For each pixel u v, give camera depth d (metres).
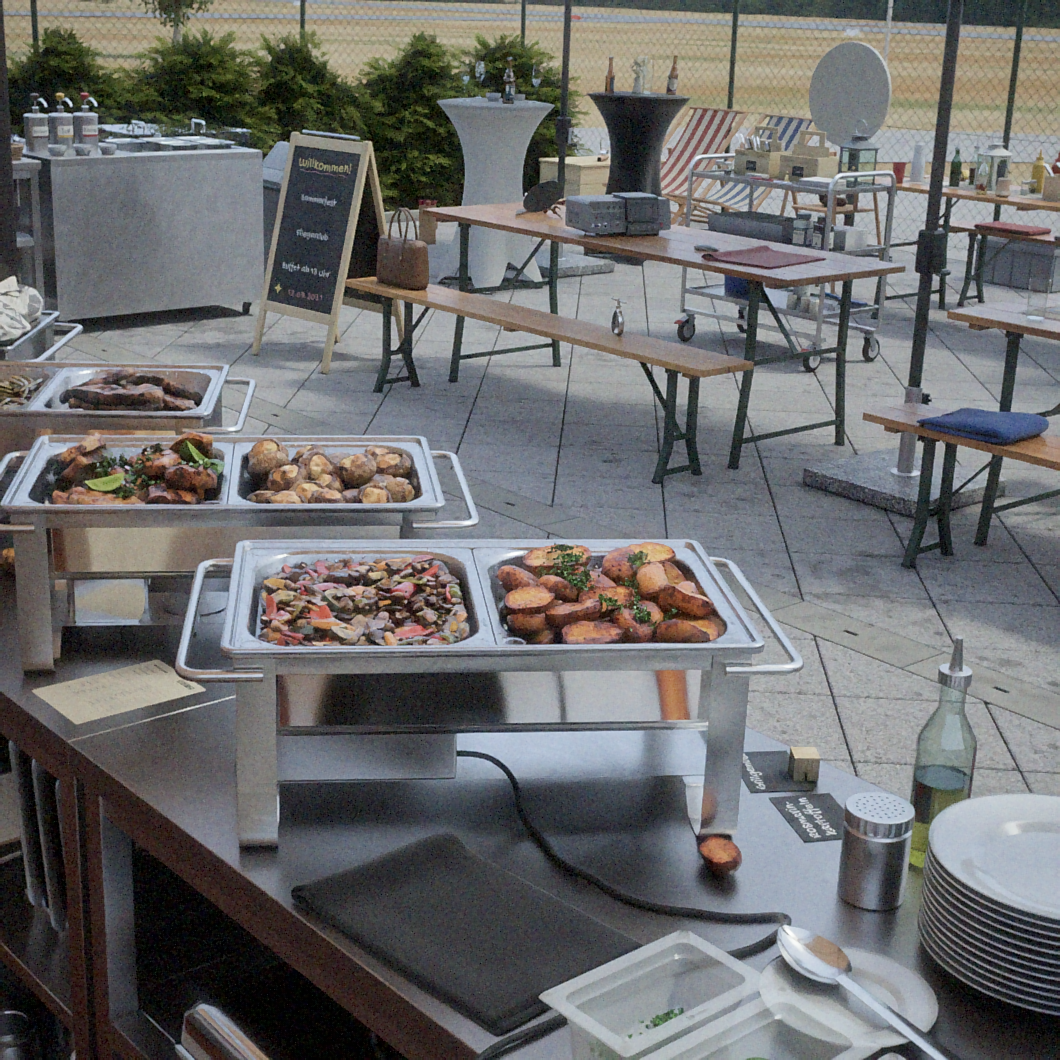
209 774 1.916
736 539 5.689
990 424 5.140
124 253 8.553
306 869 1.719
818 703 4.386
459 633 1.779
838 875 1.706
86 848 2.056
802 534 5.769
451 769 1.849
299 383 7.669
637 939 1.613
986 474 6.336
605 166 13.247
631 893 1.696
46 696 2.106
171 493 2.160
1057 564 5.553
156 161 8.537
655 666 1.731
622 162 11.331
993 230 9.970
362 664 1.694
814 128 12.406
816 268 6.410
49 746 2.029
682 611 1.831
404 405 7.335
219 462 2.268
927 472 5.388
